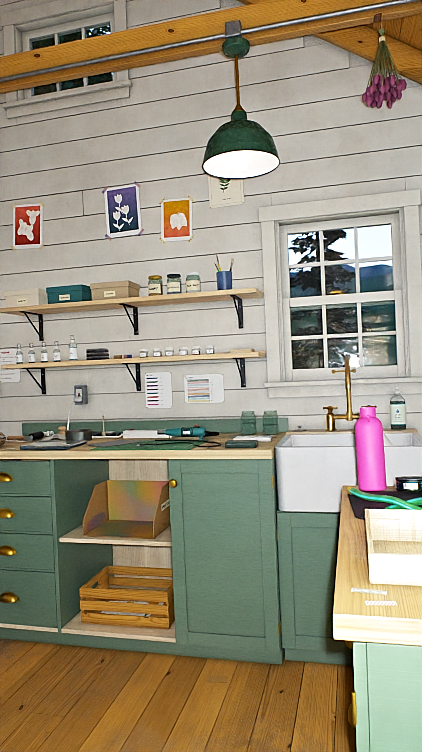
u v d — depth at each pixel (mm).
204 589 2280
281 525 2229
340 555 980
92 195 3019
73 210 3049
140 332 2962
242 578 2240
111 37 2271
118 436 2819
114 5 2954
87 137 3021
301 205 2724
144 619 2439
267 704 2001
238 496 2238
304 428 2754
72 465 2622
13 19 3105
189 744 1801
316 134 2716
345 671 2197
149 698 2070
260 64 2779
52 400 3100
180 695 2081
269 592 2206
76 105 3021
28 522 2494
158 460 2936
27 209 3118
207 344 2871
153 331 2944
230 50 2144
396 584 837
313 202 2709
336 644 2182
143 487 2695
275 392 2775
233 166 2303
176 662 2322
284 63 2749
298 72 2733
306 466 2201
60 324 3079
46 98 3040
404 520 1028
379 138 2643
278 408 2786
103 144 2998
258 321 2803
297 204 2728
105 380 3017
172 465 2298
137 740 1832
